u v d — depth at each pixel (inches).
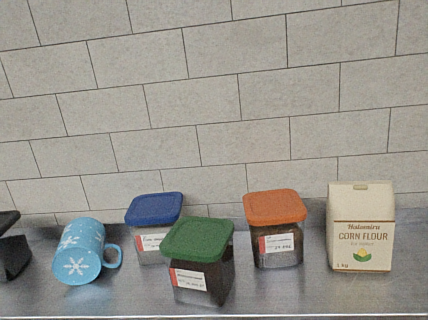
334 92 26.78
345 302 22.84
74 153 31.31
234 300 24.20
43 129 30.67
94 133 30.31
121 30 26.58
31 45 27.77
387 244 23.54
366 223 23.20
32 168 32.42
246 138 29.03
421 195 29.45
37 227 34.30
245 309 23.33
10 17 27.05
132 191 32.29
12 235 35.04
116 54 27.35
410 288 23.26
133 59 27.37
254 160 29.76
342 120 27.59
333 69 26.11
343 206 23.58
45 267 30.52
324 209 30.96
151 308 24.46
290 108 27.63
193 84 27.67
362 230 23.47
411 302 22.19
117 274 28.40
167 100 28.42
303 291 24.19
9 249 29.29
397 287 23.48
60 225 34.05
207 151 29.88
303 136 28.45
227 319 23.13
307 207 31.05
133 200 29.85
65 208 33.87
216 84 27.48
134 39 26.74
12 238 31.11
